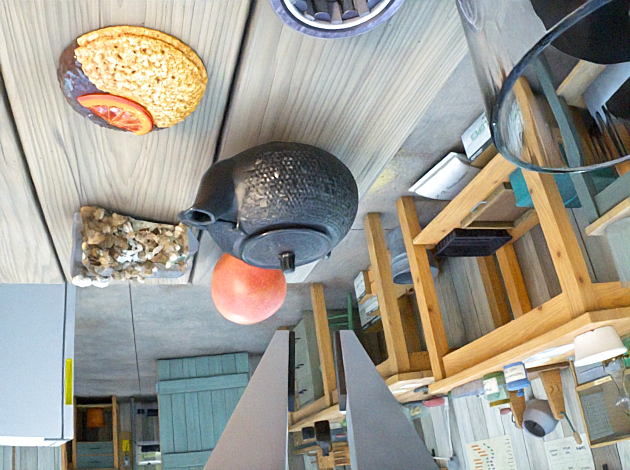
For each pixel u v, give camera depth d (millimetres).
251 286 483
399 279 2640
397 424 132
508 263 2291
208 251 538
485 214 2016
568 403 2000
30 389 1949
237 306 487
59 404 1990
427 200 2370
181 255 454
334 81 333
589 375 1685
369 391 145
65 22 256
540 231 2225
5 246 466
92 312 3115
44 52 271
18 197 396
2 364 1926
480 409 2590
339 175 345
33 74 284
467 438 2682
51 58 276
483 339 1723
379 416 135
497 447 2428
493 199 1834
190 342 3996
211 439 4082
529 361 1648
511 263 2296
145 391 5707
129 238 433
